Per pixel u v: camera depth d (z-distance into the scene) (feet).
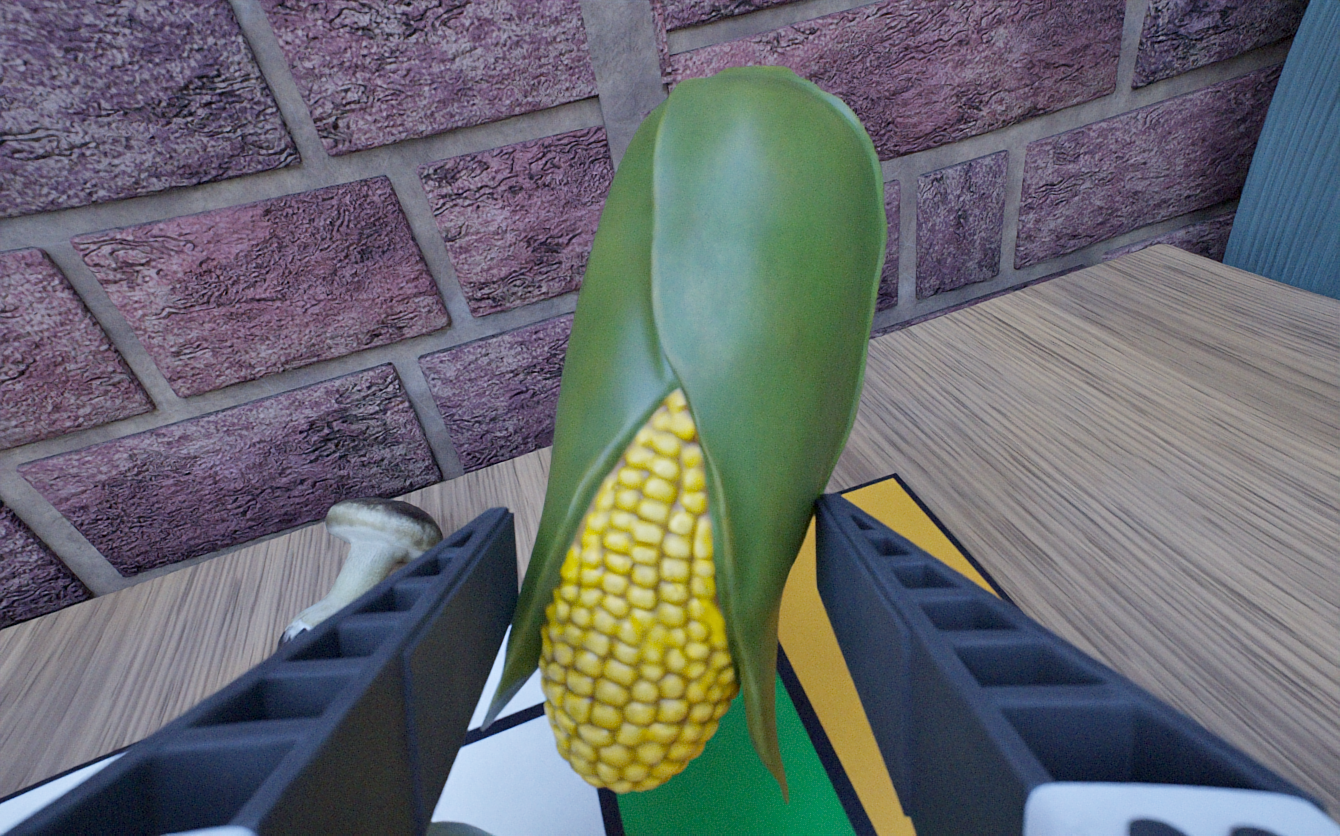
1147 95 1.277
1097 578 0.744
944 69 1.128
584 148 1.012
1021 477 0.871
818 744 0.647
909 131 1.158
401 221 0.974
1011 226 1.315
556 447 0.463
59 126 0.832
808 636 0.735
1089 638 0.693
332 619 0.342
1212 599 0.709
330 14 0.851
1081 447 0.897
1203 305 1.100
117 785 0.245
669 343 0.409
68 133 0.836
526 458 1.052
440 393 1.102
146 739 0.260
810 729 0.658
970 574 0.767
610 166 1.035
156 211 0.898
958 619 0.341
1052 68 1.187
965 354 1.092
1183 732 0.240
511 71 0.933
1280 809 0.211
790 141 0.444
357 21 0.861
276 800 0.223
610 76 0.972
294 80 0.873
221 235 0.919
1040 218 1.314
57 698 0.841
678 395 0.410
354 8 0.855
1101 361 1.029
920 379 1.059
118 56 0.818
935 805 0.295
